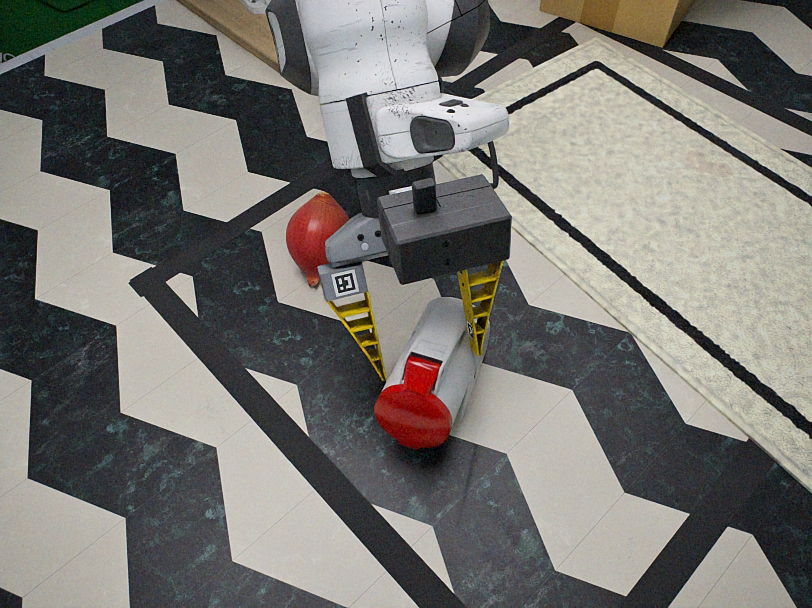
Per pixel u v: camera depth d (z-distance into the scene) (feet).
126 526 1.794
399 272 1.183
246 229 2.424
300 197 2.514
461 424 1.943
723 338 2.075
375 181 1.536
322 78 1.484
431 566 1.710
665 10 2.883
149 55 3.091
